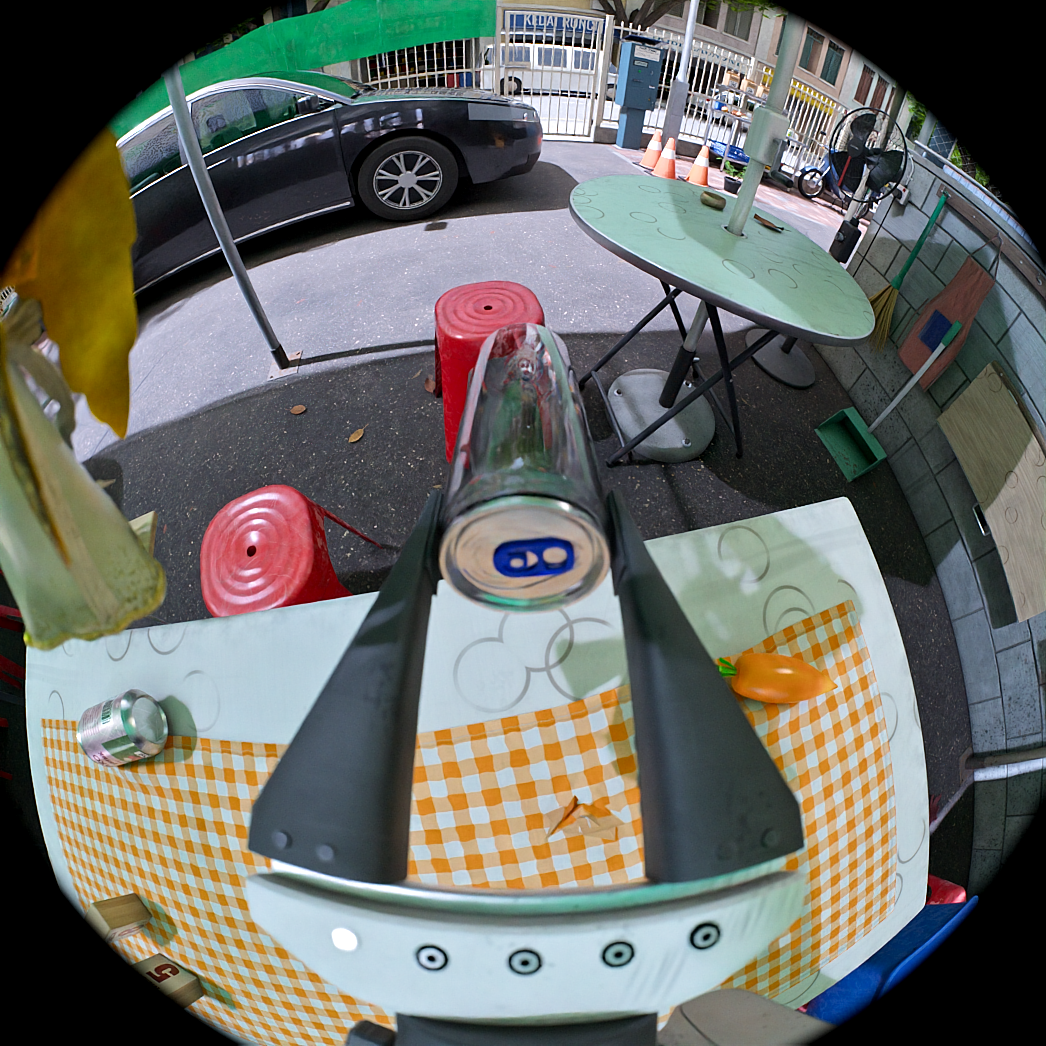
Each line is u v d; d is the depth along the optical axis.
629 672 0.113
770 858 0.059
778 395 1.484
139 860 0.190
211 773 0.256
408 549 0.125
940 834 0.671
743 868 0.059
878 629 0.330
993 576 0.826
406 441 1.305
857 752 0.276
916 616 1.078
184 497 1.202
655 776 0.082
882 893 0.193
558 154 2.967
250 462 1.267
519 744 0.292
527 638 0.328
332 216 2.220
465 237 1.944
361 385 1.415
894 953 0.176
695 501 1.243
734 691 0.308
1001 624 0.769
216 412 1.375
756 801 0.069
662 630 0.104
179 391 1.446
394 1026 0.155
